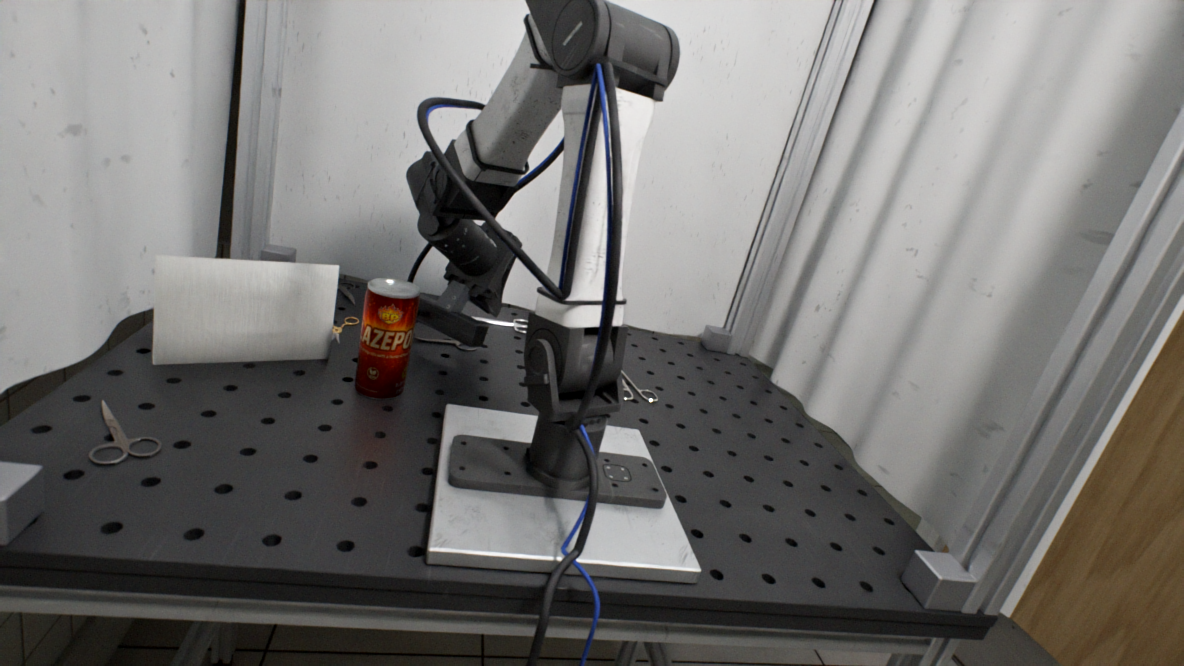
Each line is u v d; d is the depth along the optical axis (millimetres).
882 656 1587
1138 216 460
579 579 467
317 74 869
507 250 790
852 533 624
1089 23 587
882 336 804
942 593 532
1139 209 460
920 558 550
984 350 640
